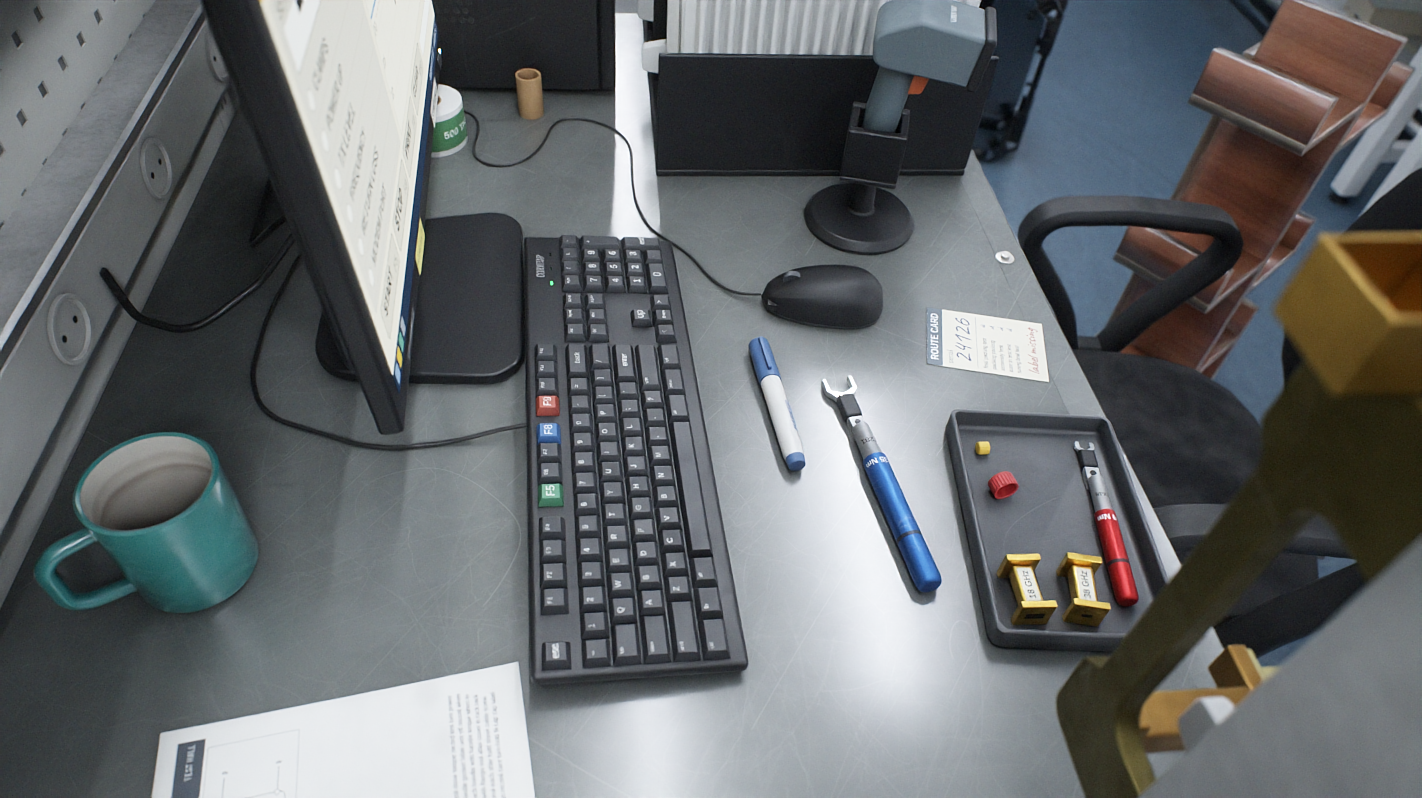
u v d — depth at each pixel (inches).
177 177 30.72
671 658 23.29
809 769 22.46
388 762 21.91
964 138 38.69
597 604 23.76
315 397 29.51
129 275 27.49
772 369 30.50
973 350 32.66
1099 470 29.14
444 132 38.11
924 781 22.43
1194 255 57.04
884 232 36.21
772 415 29.51
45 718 22.26
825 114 37.28
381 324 21.91
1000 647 24.96
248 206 35.81
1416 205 44.93
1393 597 10.47
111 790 21.25
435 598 24.97
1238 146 59.27
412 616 24.58
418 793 21.48
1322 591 40.19
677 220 36.80
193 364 30.15
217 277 33.01
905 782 22.39
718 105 36.56
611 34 40.59
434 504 27.01
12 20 25.49
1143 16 129.13
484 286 32.80
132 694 22.76
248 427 28.54
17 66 25.64
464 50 40.65
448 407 29.54
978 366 32.14
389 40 26.18
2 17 25.07
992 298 34.70
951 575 26.40
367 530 26.29
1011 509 27.91
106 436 27.99
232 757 21.79
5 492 21.68
